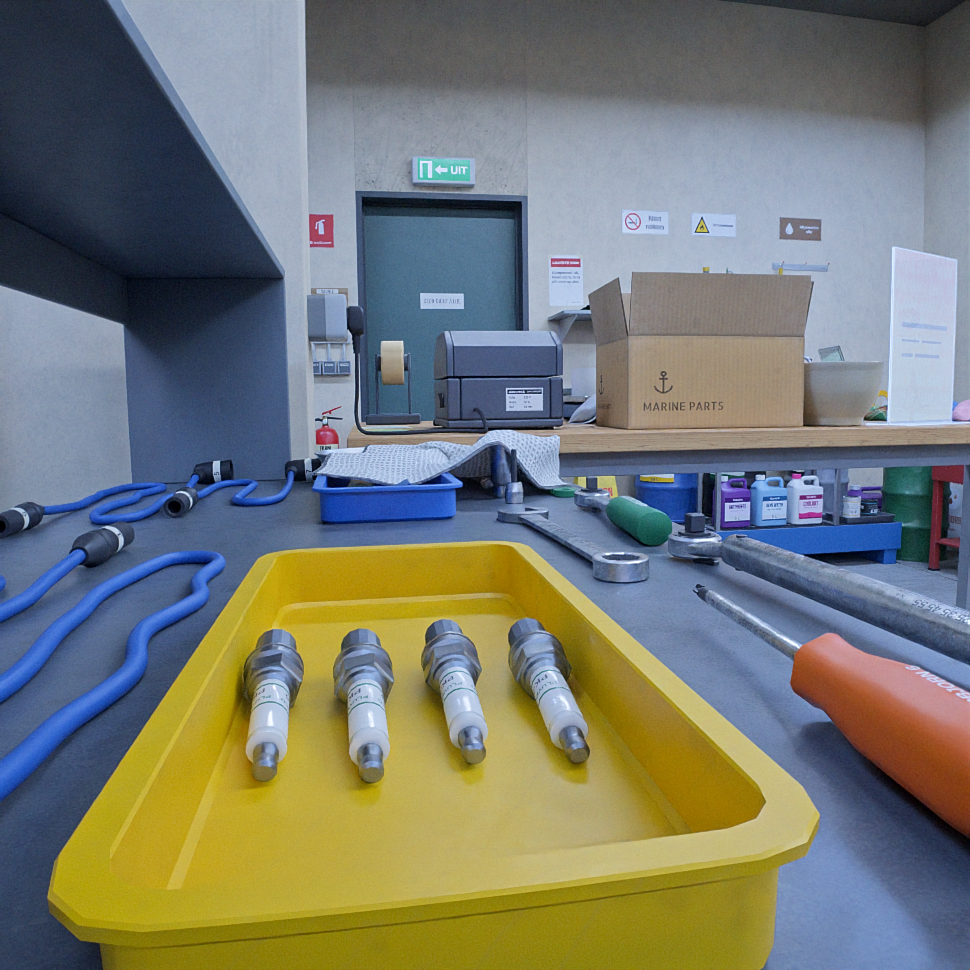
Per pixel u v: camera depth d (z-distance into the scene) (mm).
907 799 175
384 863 149
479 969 109
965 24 4274
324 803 172
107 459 973
